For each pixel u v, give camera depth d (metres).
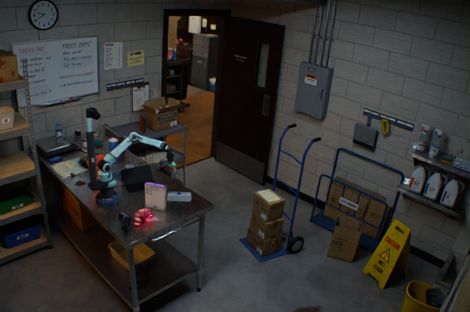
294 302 3.069
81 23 3.336
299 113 4.379
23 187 3.318
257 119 4.695
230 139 5.144
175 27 7.037
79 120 3.690
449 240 3.422
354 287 3.267
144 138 2.632
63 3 3.132
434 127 3.300
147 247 3.058
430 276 3.423
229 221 4.123
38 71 3.176
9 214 2.984
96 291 2.965
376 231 3.896
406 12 3.205
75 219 3.370
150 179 2.996
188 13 4.225
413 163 3.536
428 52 3.163
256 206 3.561
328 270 3.475
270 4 4.254
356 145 3.953
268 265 3.499
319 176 4.400
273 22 4.296
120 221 2.448
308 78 4.044
